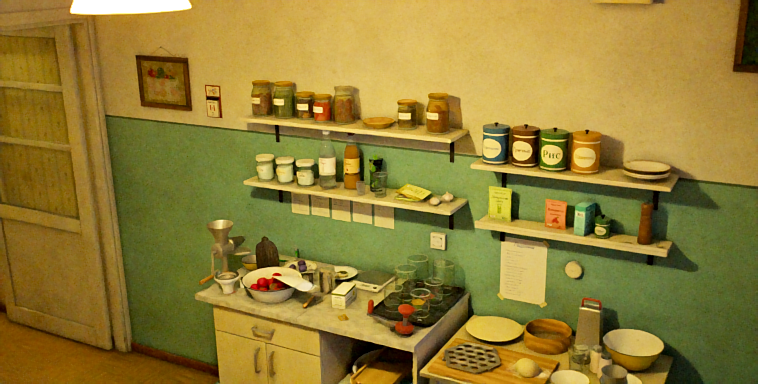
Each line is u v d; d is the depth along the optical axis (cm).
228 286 372.2
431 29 345.0
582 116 323.4
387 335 330.6
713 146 302.2
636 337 332.7
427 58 349.7
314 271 380.4
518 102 334.9
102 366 482.4
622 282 334.2
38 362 488.7
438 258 374.8
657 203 317.6
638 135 314.6
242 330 370.0
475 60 339.1
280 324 357.3
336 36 369.0
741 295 312.1
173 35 416.4
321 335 350.0
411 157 367.1
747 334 315.1
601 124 320.5
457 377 316.5
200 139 426.9
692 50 296.6
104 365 483.5
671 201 315.4
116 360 489.2
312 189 377.5
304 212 405.6
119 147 458.7
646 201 313.0
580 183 331.4
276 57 388.5
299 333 353.3
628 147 317.8
